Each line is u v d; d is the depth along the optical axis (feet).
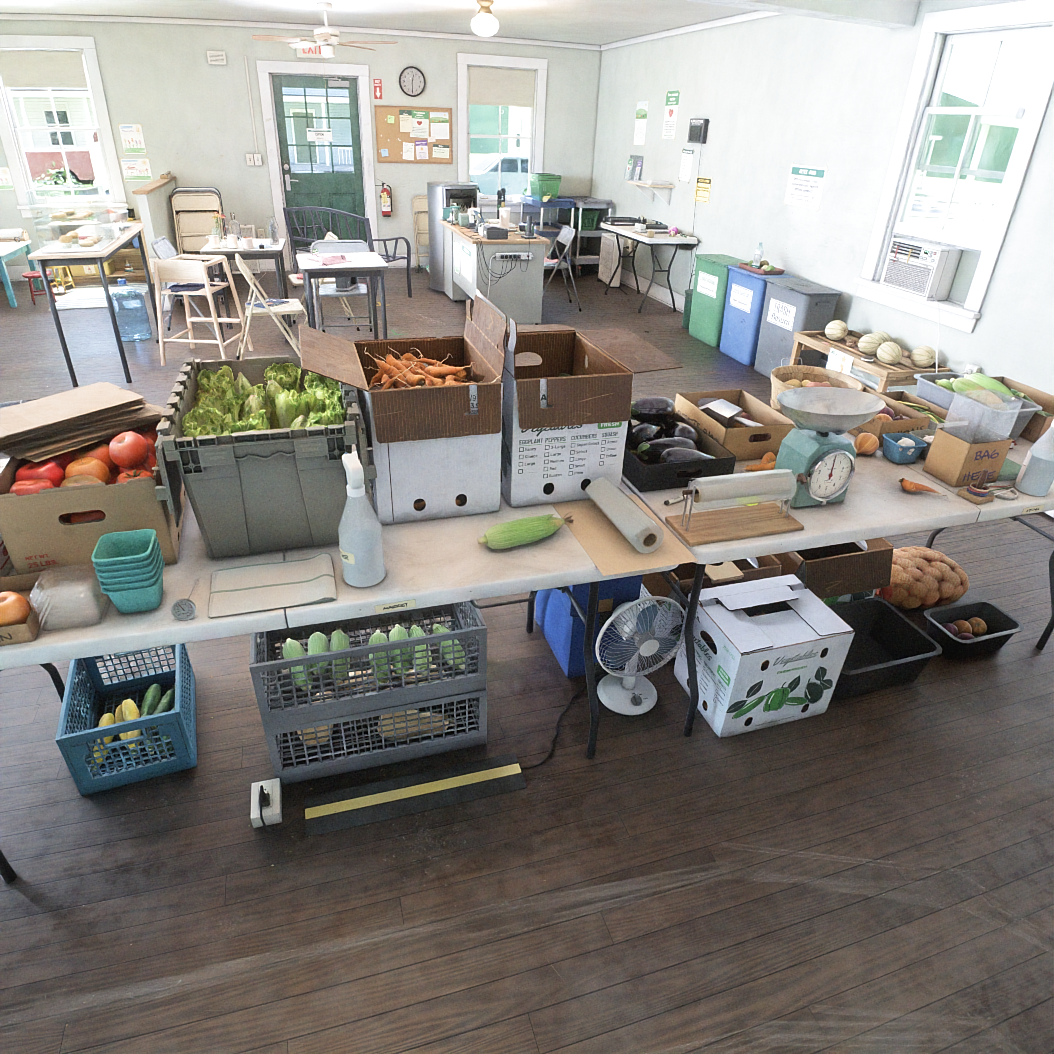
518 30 23.308
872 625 8.293
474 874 5.505
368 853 5.625
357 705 5.961
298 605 4.535
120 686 6.986
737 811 6.116
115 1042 4.321
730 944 5.077
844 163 15.479
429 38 24.488
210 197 22.626
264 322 20.027
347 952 4.924
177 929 4.995
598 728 6.397
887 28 13.649
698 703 7.178
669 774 6.453
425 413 5.062
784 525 5.650
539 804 6.113
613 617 6.517
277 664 5.485
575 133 27.625
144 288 23.450
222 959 4.829
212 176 24.646
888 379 13.089
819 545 5.707
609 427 5.693
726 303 18.492
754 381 16.913
